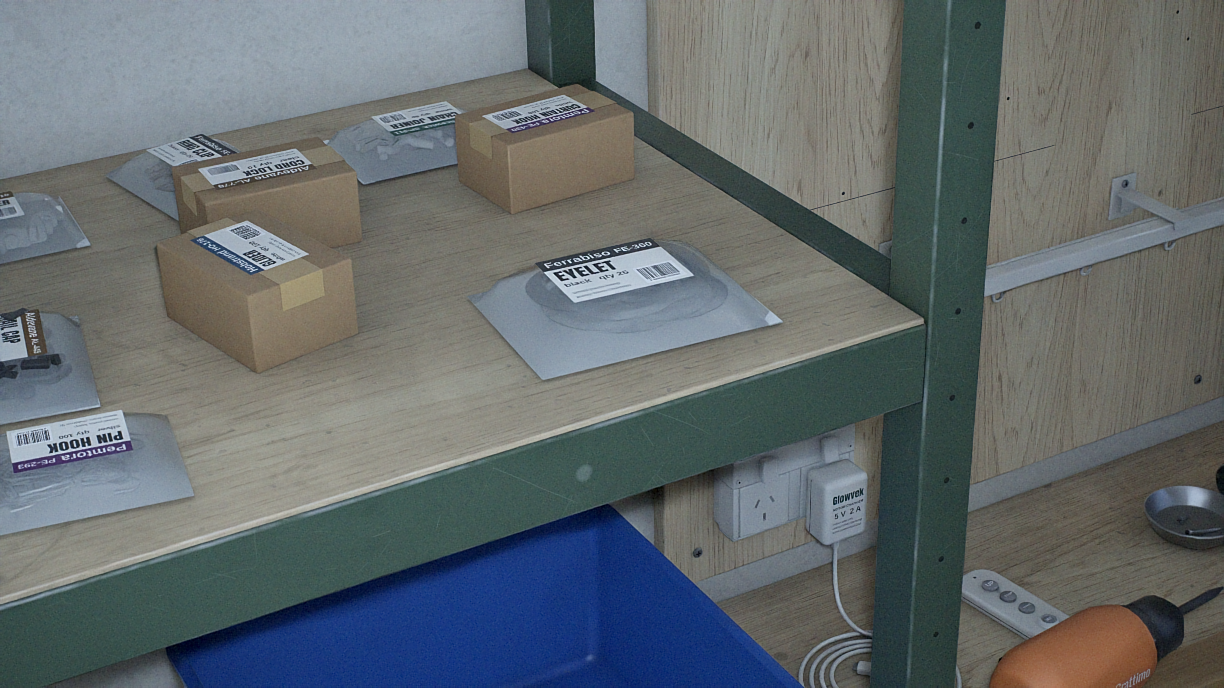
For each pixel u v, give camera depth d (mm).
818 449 1526
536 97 1138
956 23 899
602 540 1361
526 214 1092
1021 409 1677
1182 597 1601
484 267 1033
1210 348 1773
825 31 1405
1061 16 1515
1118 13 1544
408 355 947
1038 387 1677
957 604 1068
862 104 1450
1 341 928
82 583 788
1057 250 1535
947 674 1088
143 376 934
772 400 938
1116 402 1737
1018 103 1529
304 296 936
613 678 1387
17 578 785
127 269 1040
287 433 883
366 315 986
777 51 1390
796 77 1408
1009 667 1171
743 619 1588
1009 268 1509
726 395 922
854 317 972
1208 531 1675
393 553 860
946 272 960
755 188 1125
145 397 915
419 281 1019
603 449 897
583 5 1271
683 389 911
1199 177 1671
